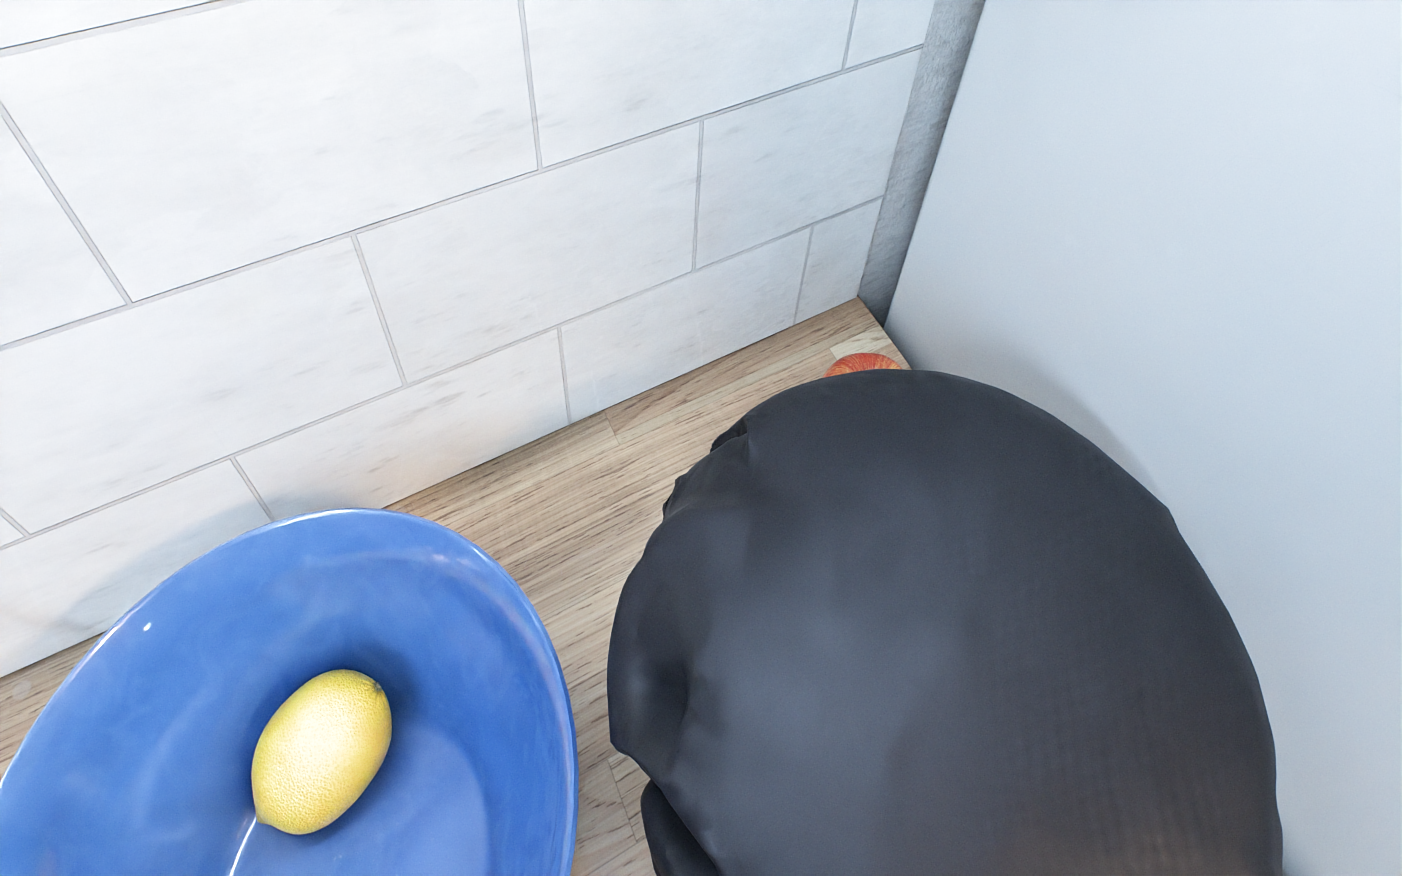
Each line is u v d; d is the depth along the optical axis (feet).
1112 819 0.817
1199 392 1.267
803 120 1.520
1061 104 1.351
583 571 1.597
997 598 0.940
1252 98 1.066
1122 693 0.887
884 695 0.872
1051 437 1.108
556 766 1.133
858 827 0.809
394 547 1.285
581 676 1.480
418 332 1.387
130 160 0.975
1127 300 1.342
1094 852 0.801
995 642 0.908
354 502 1.596
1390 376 1.010
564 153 1.292
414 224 1.239
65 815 1.084
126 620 1.143
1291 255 1.078
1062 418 1.562
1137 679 0.897
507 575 1.204
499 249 1.356
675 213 1.512
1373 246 0.986
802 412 1.123
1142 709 0.880
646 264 1.565
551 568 1.598
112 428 1.208
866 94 1.560
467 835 1.311
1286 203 1.065
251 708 1.306
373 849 1.293
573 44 1.172
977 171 1.581
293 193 1.107
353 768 1.219
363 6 0.993
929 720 0.857
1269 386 1.159
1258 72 1.050
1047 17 1.326
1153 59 1.178
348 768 1.213
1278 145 1.053
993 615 0.926
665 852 0.906
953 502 1.013
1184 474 1.338
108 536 1.341
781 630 0.918
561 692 1.111
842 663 0.892
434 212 1.242
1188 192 1.187
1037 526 1.004
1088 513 1.033
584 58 1.196
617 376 1.758
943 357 1.859
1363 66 0.941
